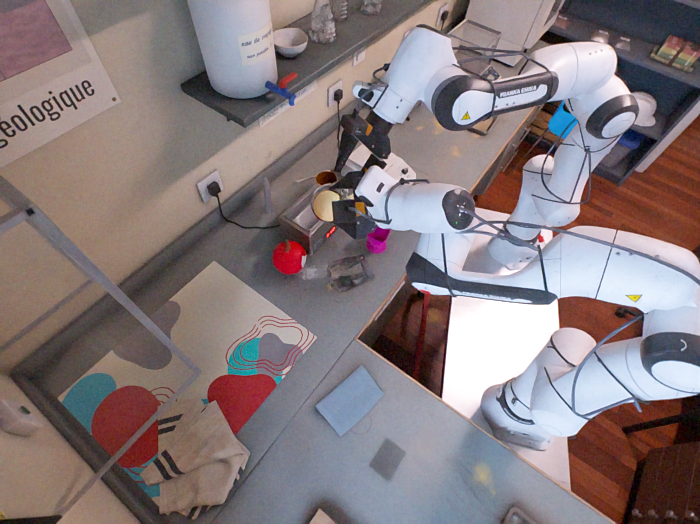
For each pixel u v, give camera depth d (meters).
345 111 1.612
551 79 0.712
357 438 0.969
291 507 0.880
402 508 0.892
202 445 0.920
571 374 0.747
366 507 0.889
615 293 0.533
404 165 1.431
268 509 0.875
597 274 0.535
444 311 2.182
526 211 1.224
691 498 1.366
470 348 1.213
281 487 0.900
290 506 0.881
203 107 1.009
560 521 0.896
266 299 1.163
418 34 0.689
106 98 0.787
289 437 0.960
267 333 1.104
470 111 0.690
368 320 1.149
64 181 0.811
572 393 0.703
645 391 0.636
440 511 0.893
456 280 0.642
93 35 0.708
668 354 0.501
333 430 0.975
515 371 1.181
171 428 0.950
